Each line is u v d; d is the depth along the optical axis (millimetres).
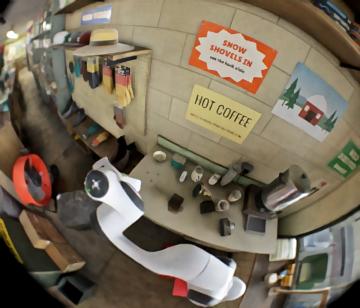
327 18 152
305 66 438
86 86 1113
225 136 837
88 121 1438
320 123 534
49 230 402
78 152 1539
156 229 1194
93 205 893
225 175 918
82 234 742
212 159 1004
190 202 815
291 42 413
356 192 391
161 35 614
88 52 419
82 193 922
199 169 976
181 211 746
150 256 194
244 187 1016
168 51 659
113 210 228
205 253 222
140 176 857
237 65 579
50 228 449
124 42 704
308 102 518
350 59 217
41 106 1730
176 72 718
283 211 1120
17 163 370
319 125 543
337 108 440
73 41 596
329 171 642
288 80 517
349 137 458
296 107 563
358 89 311
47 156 1165
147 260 178
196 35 562
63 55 1009
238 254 950
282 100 580
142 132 1108
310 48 381
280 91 564
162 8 514
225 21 477
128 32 653
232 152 893
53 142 1393
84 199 887
